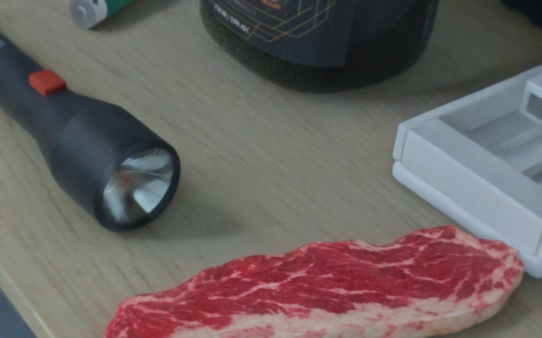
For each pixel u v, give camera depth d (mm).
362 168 444
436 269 385
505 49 534
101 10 500
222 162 437
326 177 437
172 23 517
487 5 569
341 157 449
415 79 502
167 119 456
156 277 382
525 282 401
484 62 522
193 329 350
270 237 405
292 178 434
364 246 391
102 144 381
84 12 498
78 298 369
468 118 450
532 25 558
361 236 411
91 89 467
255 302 362
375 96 487
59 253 386
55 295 369
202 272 370
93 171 379
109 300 370
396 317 365
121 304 355
